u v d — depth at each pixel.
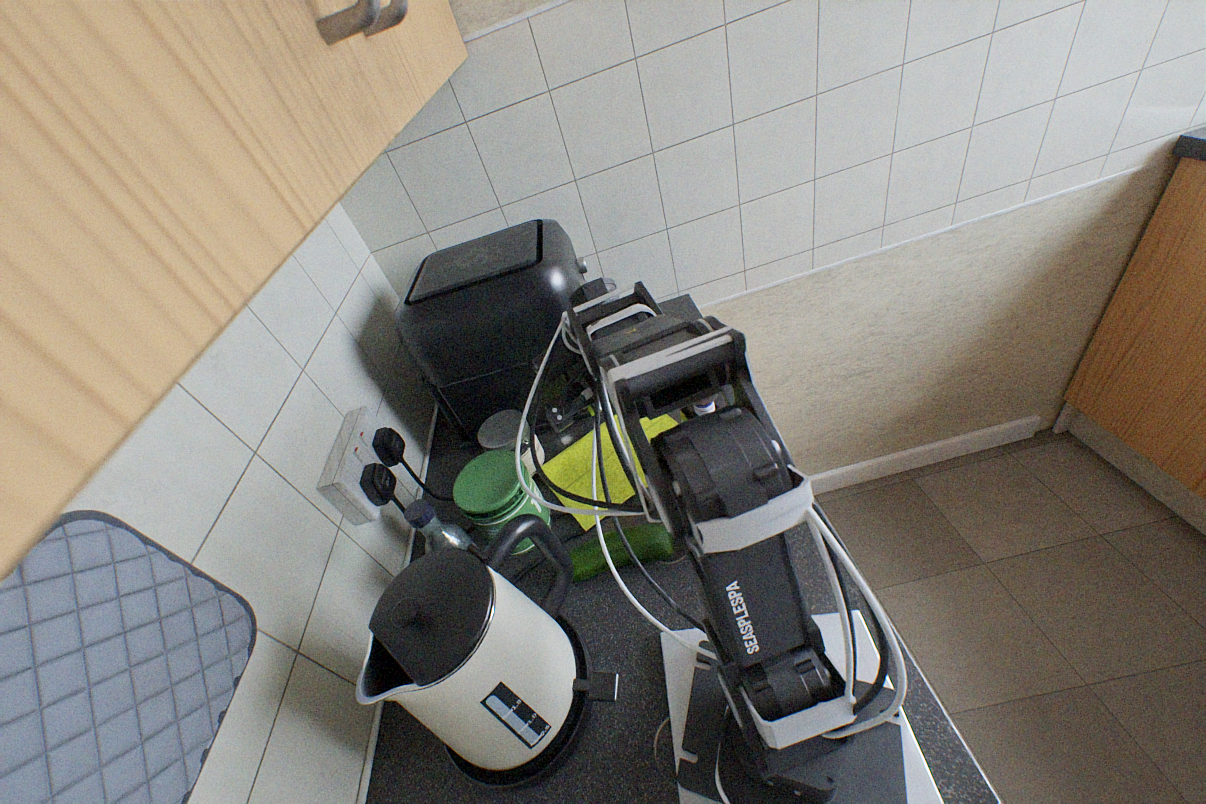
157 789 0.309
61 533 0.304
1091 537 1.271
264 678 0.449
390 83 0.302
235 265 0.123
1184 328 1.064
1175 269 1.048
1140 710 1.014
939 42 0.817
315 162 0.179
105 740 0.292
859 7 0.774
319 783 0.473
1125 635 1.108
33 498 0.070
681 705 0.481
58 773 0.268
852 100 0.860
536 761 0.475
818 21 0.780
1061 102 0.901
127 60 0.109
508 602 0.429
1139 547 1.224
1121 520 1.279
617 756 0.476
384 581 0.671
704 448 0.260
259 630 0.459
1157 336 1.122
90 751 0.284
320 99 0.199
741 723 0.348
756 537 0.253
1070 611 1.170
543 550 0.510
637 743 0.479
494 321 0.697
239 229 0.129
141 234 0.100
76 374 0.080
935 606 1.260
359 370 0.771
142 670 0.321
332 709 0.516
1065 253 1.115
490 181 0.880
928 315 1.186
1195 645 1.062
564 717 0.483
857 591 0.521
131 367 0.089
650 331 0.353
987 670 1.135
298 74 0.187
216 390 0.493
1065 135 0.941
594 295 0.513
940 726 0.423
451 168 0.859
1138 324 1.155
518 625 0.431
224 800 0.384
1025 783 0.986
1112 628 1.124
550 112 0.820
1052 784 0.975
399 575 0.447
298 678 0.486
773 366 1.236
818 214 0.989
